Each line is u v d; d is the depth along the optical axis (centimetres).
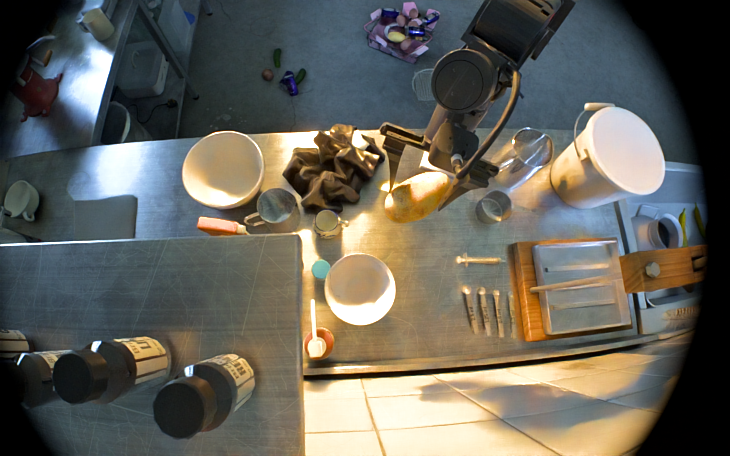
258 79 196.2
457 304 74.8
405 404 45.1
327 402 48.0
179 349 23.0
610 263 74.0
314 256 77.5
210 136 73.1
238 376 19.0
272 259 24.8
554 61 203.1
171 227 79.1
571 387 44.6
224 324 23.5
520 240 78.8
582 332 70.2
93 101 100.5
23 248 24.8
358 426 36.9
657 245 88.8
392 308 74.6
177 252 24.9
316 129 187.4
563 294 72.2
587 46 208.2
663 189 105.5
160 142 85.1
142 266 24.6
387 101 192.6
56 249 24.8
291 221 72.7
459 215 80.3
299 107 191.1
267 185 82.0
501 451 26.9
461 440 30.5
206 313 23.7
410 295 75.3
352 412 42.5
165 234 78.7
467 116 37.3
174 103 165.9
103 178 82.5
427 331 73.3
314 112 190.3
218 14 210.9
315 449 30.5
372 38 203.7
